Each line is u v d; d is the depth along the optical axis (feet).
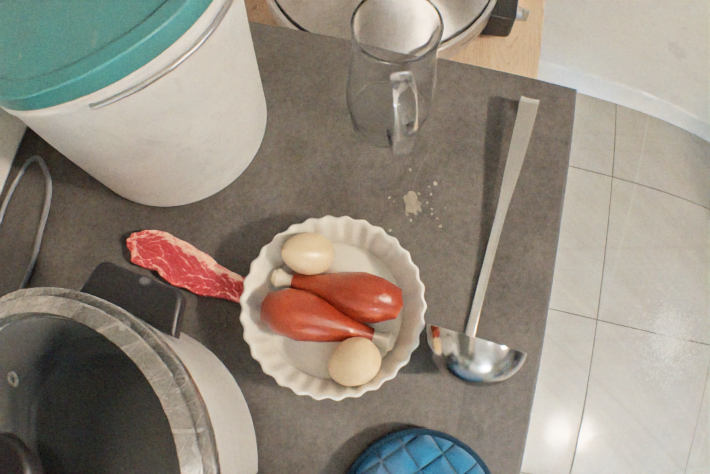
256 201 1.649
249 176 1.675
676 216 4.735
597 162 4.911
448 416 1.446
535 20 3.135
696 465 3.989
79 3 0.958
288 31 1.839
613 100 5.066
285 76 1.783
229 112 1.359
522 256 1.578
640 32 4.009
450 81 1.764
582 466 4.104
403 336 1.456
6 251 1.617
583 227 4.721
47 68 0.907
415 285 1.448
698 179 4.850
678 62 4.107
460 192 1.644
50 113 0.969
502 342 1.503
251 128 1.556
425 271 1.570
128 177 1.380
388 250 1.510
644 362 4.342
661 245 4.653
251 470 1.218
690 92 4.429
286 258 1.428
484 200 1.634
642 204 4.777
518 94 1.745
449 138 1.701
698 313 4.445
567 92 1.745
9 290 1.576
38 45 0.931
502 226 1.575
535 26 3.120
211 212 1.640
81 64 0.893
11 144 1.667
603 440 4.160
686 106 4.684
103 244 1.616
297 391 1.356
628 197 4.800
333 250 1.486
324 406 1.460
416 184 1.655
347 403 1.461
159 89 1.066
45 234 1.631
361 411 1.454
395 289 1.407
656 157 4.922
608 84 4.854
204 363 1.181
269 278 1.528
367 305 1.381
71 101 0.960
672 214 4.742
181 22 0.945
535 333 1.509
